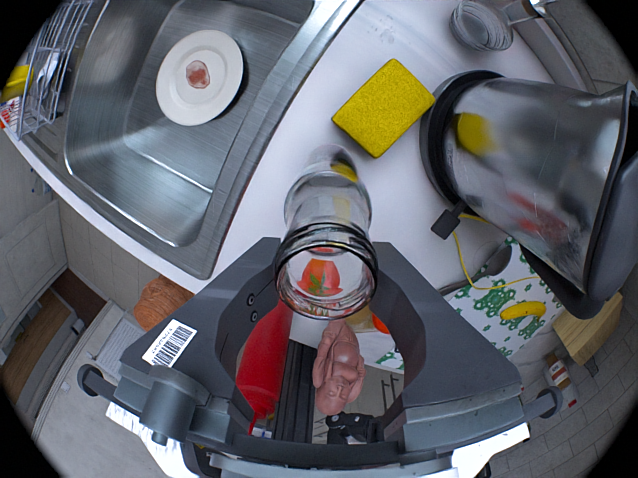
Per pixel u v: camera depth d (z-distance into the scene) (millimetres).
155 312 1179
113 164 331
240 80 327
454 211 231
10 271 630
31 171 731
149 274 1539
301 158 251
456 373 54
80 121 230
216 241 302
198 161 417
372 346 407
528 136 94
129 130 372
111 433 849
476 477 403
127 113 350
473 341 63
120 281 1618
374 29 176
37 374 976
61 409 618
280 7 240
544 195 90
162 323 65
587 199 60
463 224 282
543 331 420
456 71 190
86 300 1882
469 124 151
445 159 203
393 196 269
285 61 196
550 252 98
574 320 340
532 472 314
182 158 413
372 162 251
